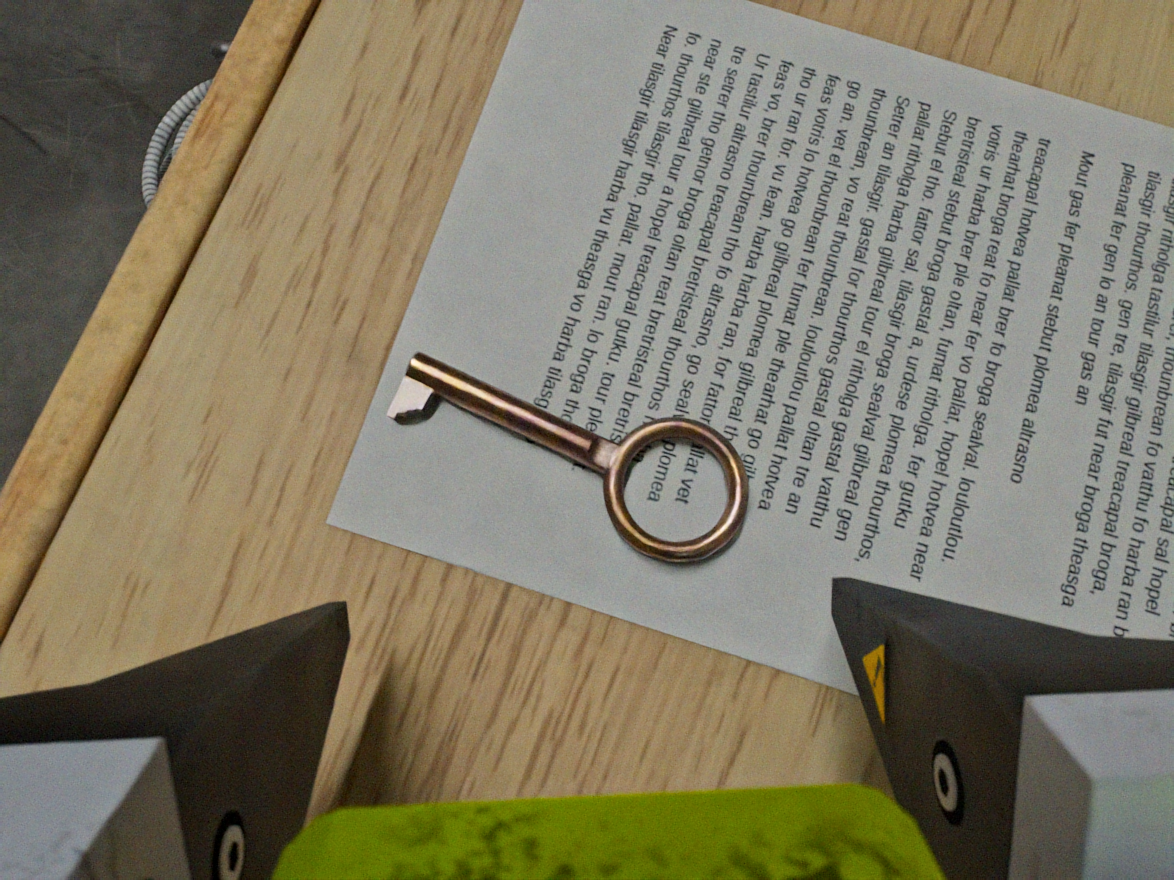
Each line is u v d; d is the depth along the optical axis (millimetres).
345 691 167
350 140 190
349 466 175
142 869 77
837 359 183
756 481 177
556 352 181
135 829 76
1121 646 98
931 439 181
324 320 181
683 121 193
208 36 1194
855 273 187
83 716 90
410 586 171
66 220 1134
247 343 180
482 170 189
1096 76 199
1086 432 182
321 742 128
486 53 195
